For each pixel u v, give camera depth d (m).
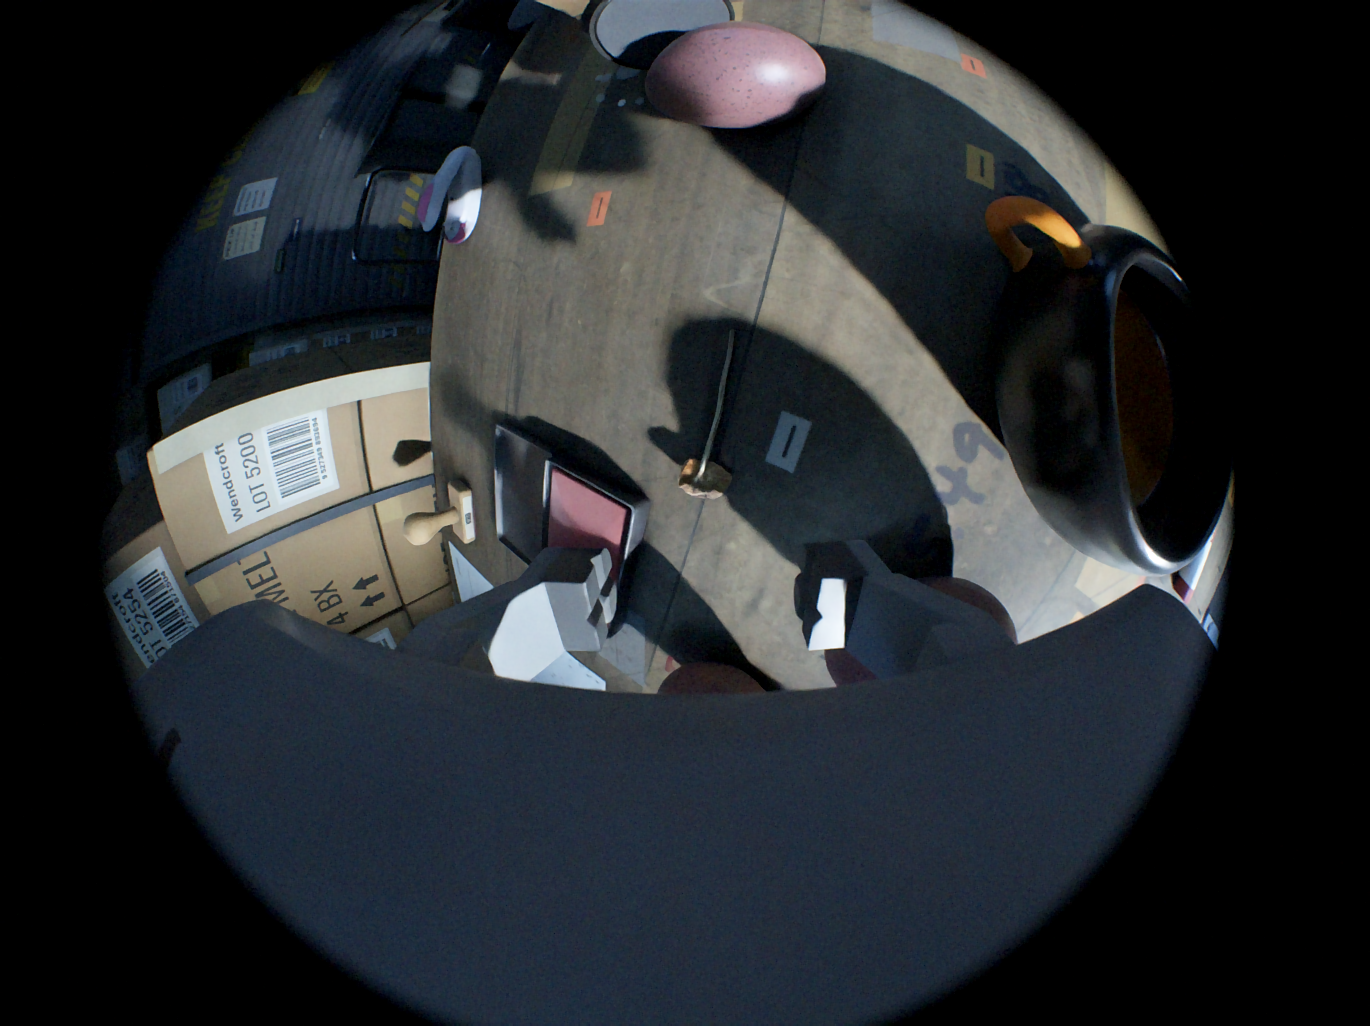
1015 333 0.055
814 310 0.114
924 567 0.119
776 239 0.109
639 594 0.220
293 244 0.678
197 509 0.116
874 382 0.111
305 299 0.951
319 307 1.044
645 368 0.165
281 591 0.237
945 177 0.057
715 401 0.151
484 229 0.197
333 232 0.852
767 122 0.072
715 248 0.124
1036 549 0.086
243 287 0.535
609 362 0.175
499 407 0.245
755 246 0.115
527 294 0.193
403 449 0.343
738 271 0.123
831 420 0.126
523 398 0.225
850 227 0.092
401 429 0.330
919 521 0.116
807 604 0.067
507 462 0.254
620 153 0.123
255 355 0.705
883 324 0.101
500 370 0.231
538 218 0.167
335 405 0.243
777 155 0.090
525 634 0.060
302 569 0.261
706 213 0.119
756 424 0.144
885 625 0.052
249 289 0.581
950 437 0.100
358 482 0.306
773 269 0.116
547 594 0.064
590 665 0.291
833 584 0.057
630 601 0.228
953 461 0.102
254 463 0.178
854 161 0.075
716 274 0.129
